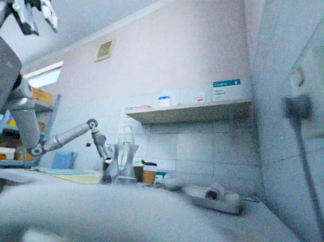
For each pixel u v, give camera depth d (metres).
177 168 1.001
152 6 1.681
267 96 0.570
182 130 1.071
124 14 1.819
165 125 1.150
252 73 0.891
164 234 0.061
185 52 1.289
